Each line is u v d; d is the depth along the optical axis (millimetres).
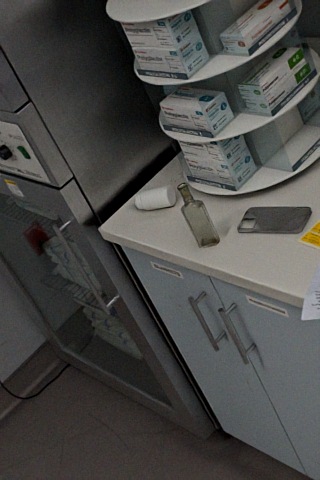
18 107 1766
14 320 2948
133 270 2073
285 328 1674
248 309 1734
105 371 2666
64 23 1794
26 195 2053
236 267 1616
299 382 1802
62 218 1986
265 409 2048
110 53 1890
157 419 2675
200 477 2429
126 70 1929
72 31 1812
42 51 1774
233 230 1712
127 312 2117
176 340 2156
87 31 1837
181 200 1878
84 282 2614
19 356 2995
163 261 1872
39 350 3038
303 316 1458
